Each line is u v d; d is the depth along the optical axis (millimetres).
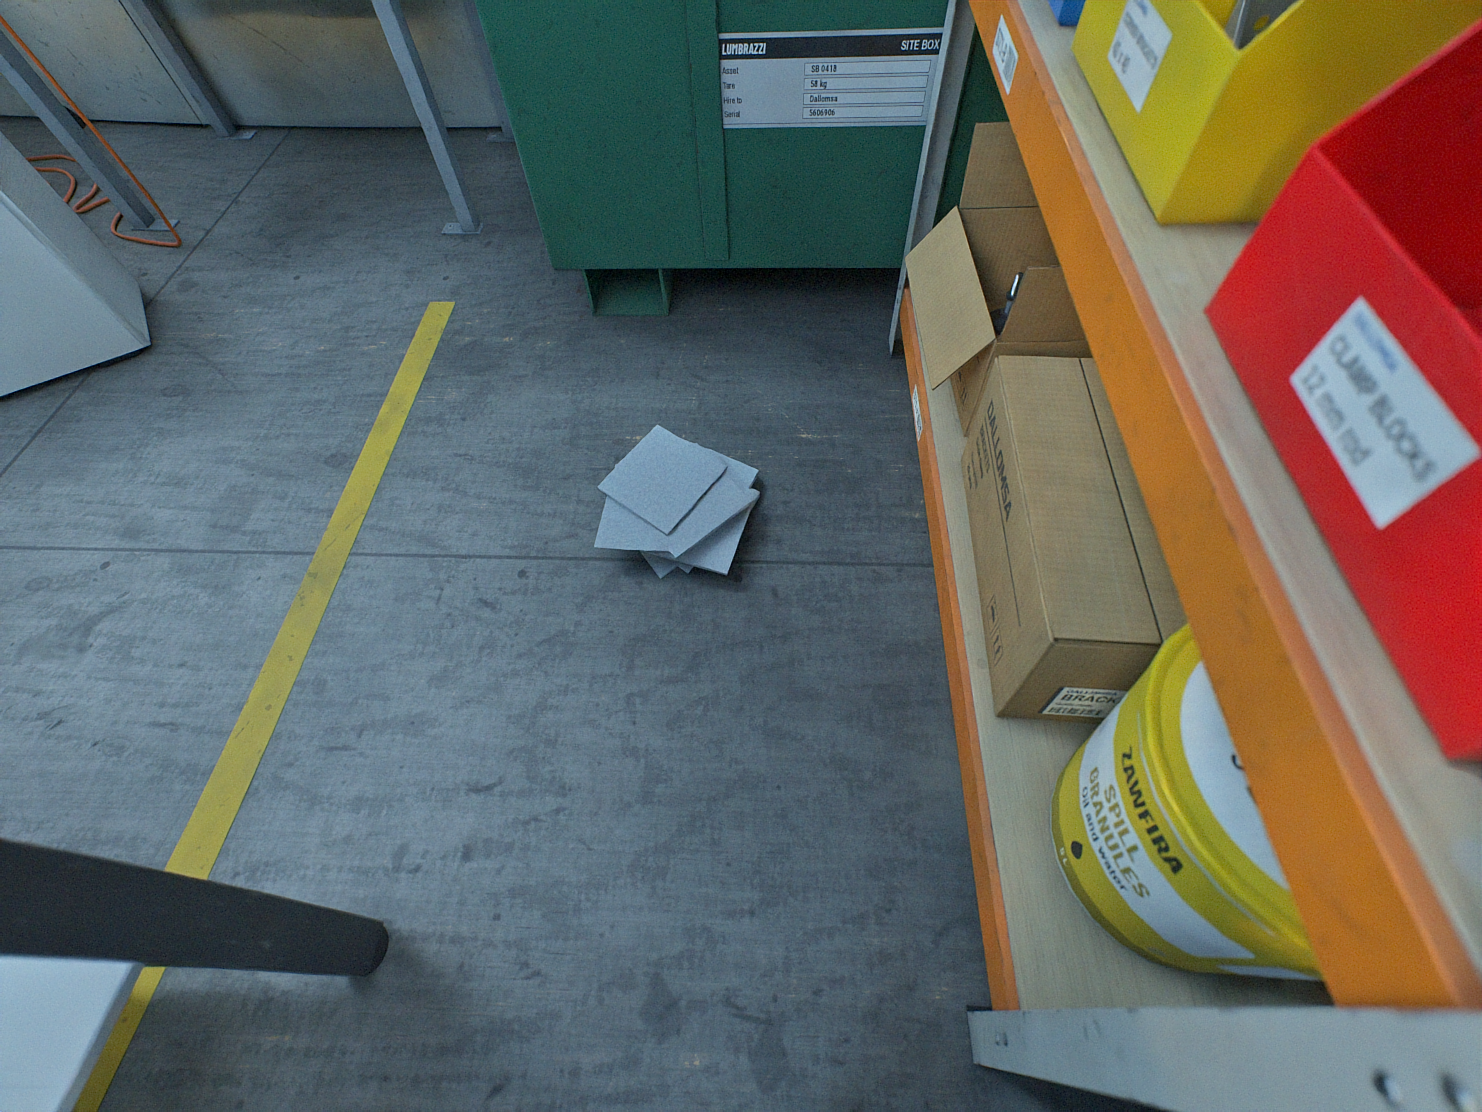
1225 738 387
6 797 730
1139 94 382
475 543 887
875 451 948
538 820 694
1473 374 201
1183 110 342
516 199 1337
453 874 669
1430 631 211
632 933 636
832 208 951
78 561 893
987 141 762
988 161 777
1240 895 344
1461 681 203
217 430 1016
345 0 1316
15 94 1503
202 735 757
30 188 998
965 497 749
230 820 705
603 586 844
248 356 1106
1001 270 882
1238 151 333
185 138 1503
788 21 776
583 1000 608
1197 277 341
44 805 723
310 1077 587
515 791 711
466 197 1229
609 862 670
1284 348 270
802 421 984
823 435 968
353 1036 601
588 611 826
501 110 1415
